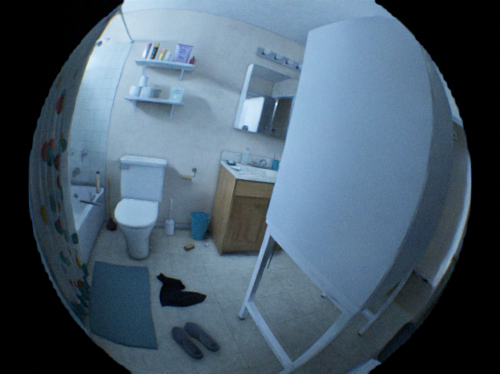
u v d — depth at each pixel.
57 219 0.508
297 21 1.385
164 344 0.753
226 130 1.990
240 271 1.688
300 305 1.365
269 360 0.807
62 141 0.573
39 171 0.322
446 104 0.381
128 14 1.019
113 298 0.910
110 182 1.670
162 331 0.850
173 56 1.441
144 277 1.249
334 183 0.602
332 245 0.575
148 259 1.479
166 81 1.590
